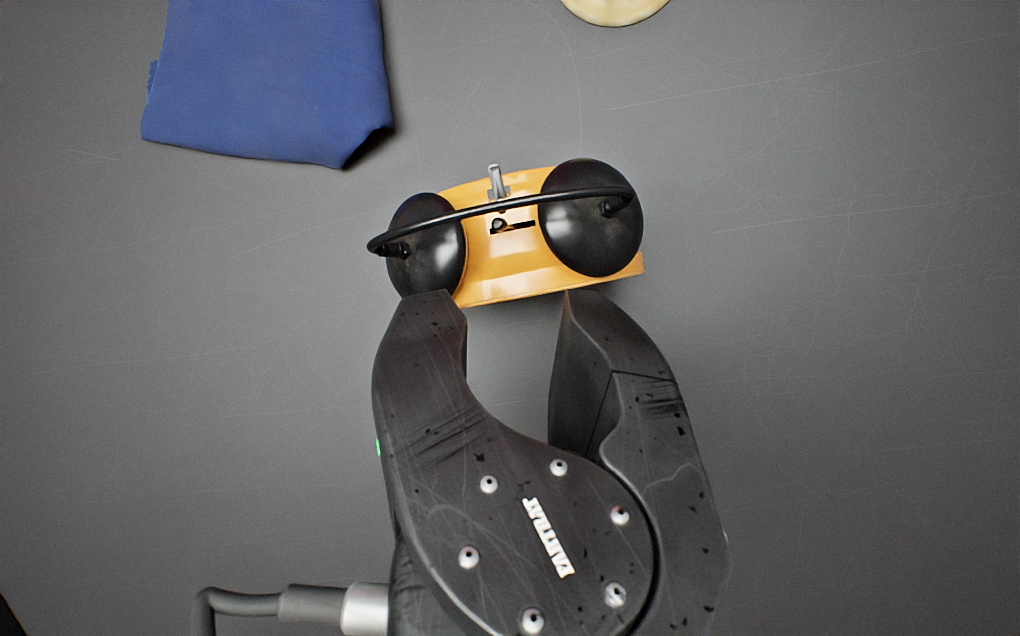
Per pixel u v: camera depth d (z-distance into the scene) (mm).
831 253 307
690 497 112
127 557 393
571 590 96
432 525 104
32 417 394
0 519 406
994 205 293
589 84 317
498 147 328
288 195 350
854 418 313
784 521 324
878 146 298
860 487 316
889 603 320
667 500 111
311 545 371
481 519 105
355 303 350
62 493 396
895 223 300
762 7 300
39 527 402
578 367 165
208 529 382
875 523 317
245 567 380
